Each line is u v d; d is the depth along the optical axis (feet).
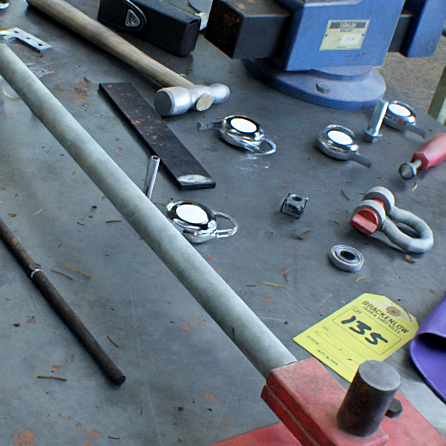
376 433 1.881
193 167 2.961
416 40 3.913
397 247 2.880
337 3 3.501
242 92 3.563
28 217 2.575
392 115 3.588
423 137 3.562
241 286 2.531
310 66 3.623
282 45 3.543
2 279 2.330
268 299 2.509
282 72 3.656
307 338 2.402
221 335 2.341
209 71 3.658
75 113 3.130
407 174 3.216
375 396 1.797
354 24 3.615
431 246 2.895
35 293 2.314
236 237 2.723
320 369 2.014
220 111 3.384
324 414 1.897
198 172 2.942
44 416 1.981
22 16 3.718
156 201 2.788
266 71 3.666
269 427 2.048
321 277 2.650
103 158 2.553
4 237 2.441
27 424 1.950
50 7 3.703
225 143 3.188
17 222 2.544
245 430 2.080
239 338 2.099
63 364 2.128
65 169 2.823
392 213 2.952
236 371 2.241
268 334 2.081
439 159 3.394
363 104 3.673
